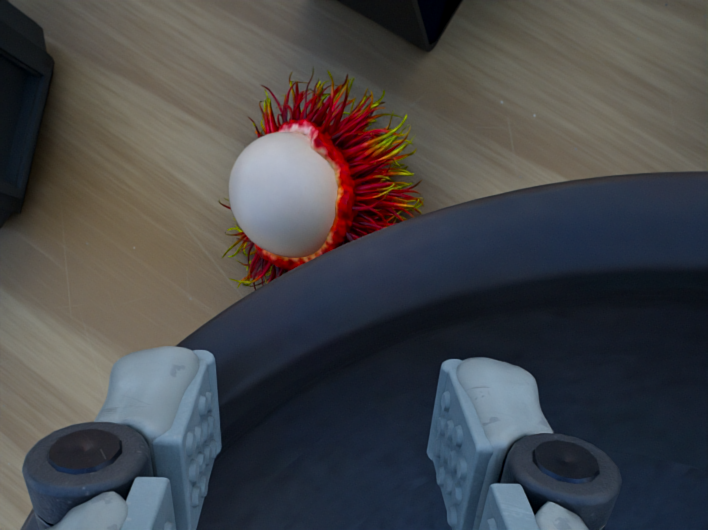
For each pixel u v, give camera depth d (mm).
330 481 150
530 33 175
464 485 83
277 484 146
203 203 202
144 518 64
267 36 193
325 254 99
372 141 154
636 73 169
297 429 136
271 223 156
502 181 179
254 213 156
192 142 201
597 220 87
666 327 116
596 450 76
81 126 210
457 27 179
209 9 196
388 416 140
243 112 196
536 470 73
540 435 78
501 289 95
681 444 137
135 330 211
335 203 161
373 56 185
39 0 210
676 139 168
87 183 211
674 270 88
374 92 186
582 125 173
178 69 200
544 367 130
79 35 208
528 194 90
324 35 188
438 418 95
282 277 101
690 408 130
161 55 202
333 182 159
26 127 201
